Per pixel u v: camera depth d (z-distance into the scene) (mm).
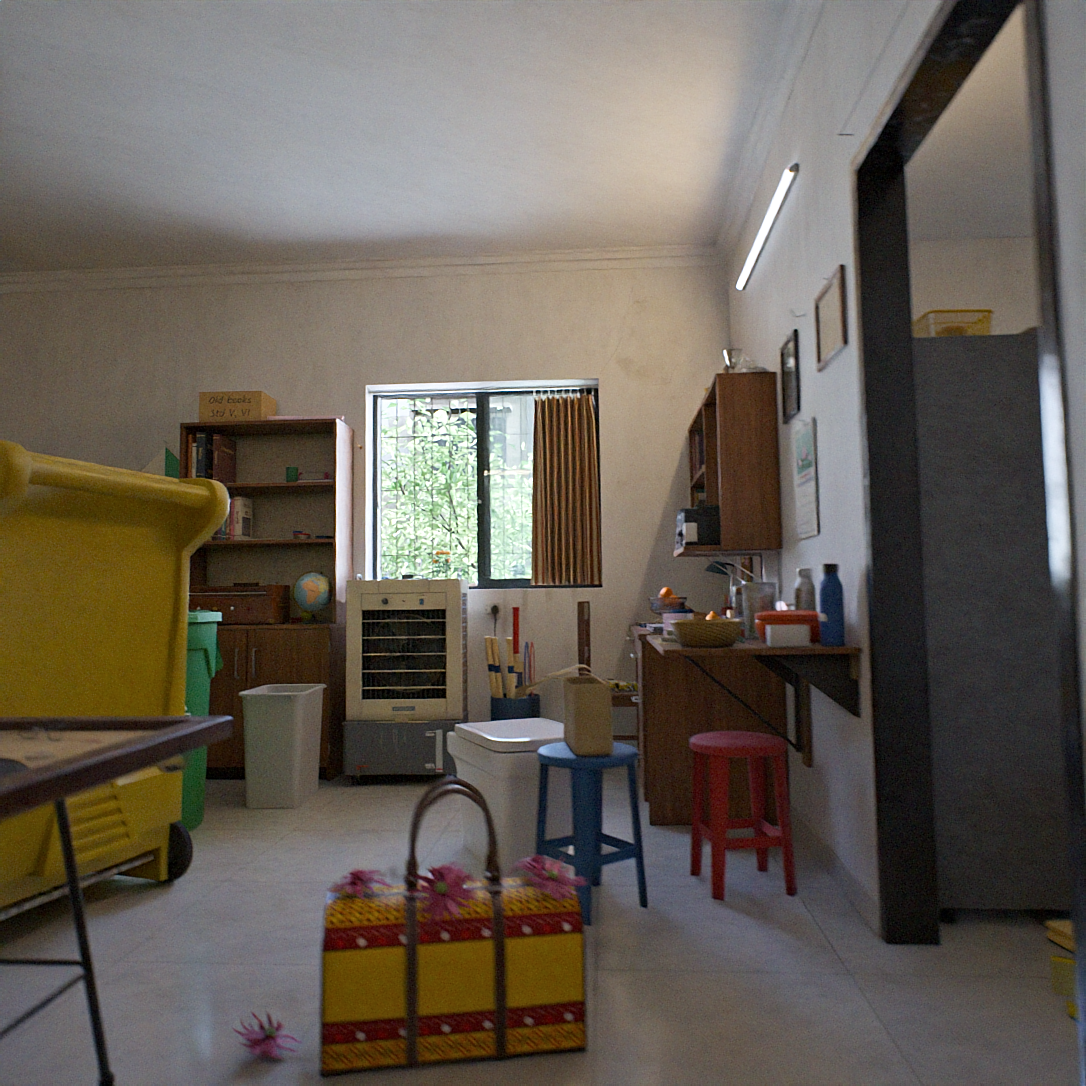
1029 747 2280
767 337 3579
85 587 2375
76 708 2340
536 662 4547
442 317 4720
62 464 2173
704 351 4603
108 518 2457
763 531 3357
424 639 4336
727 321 4606
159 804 2604
